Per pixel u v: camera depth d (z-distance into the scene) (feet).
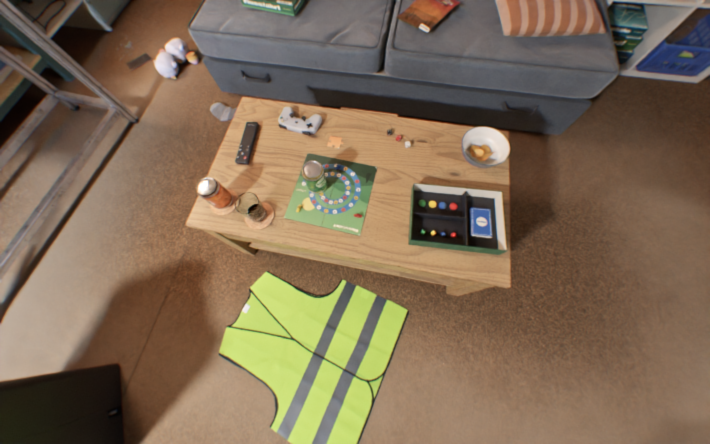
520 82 3.812
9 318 3.999
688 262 3.889
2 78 4.983
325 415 3.378
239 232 2.816
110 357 3.745
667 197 4.265
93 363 3.726
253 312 3.881
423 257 2.639
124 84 5.694
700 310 3.653
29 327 3.940
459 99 4.341
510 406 3.347
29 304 4.064
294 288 3.975
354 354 3.618
